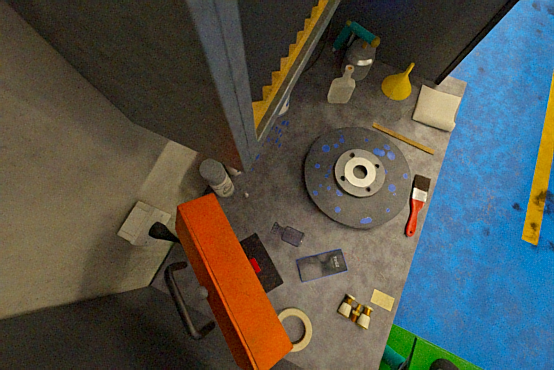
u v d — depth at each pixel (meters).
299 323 0.733
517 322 1.493
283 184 0.853
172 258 0.786
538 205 1.692
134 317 0.524
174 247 0.795
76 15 0.184
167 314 0.617
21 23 0.241
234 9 0.165
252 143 0.345
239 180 0.857
